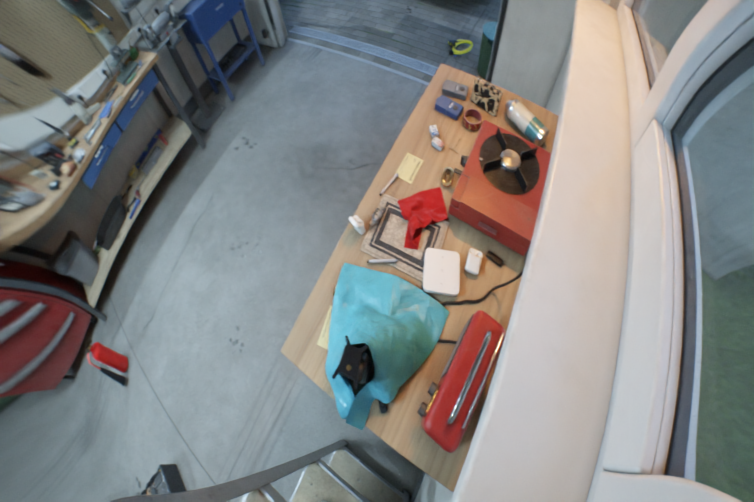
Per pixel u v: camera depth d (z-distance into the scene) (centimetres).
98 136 125.8
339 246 83.9
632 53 44.0
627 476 16.6
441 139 97.4
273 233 189.8
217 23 201.1
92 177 130.3
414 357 66.8
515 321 30.8
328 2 314.1
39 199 108.0
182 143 208.6
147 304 175.8
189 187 214.2
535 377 28.2
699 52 19.6
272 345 160.7
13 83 109.9
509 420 26.9
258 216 196.3
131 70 146.7
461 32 268.4
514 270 77.6
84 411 142.4
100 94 144.5
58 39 116.8
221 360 158.6
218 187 210.6
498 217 74.1
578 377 27.7
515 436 26.2
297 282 174.9
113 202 183.6
